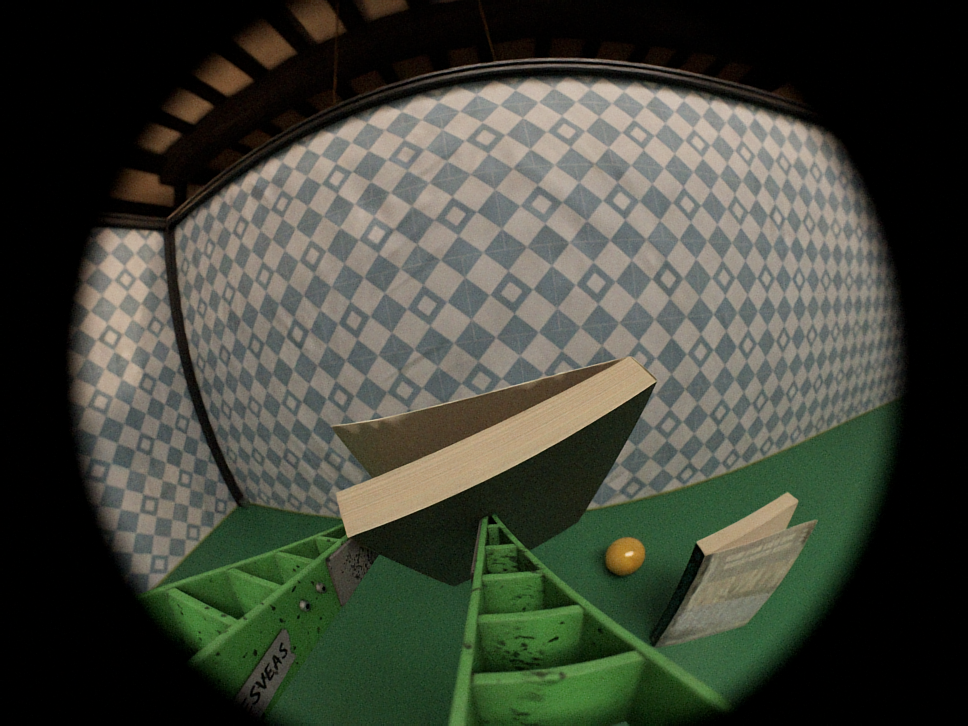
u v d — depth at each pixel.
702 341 0.339
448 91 0.271
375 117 0.284
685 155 0.271
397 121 0.286
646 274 0.324
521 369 0.366
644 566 0.288
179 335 0.371
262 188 0.313
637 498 0.410
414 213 0.323
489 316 0.351
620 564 0.270
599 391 0.095
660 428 0.376
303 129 0.271
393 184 0.313
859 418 0.334
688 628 0.160
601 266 0.326
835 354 0.314
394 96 0.268
